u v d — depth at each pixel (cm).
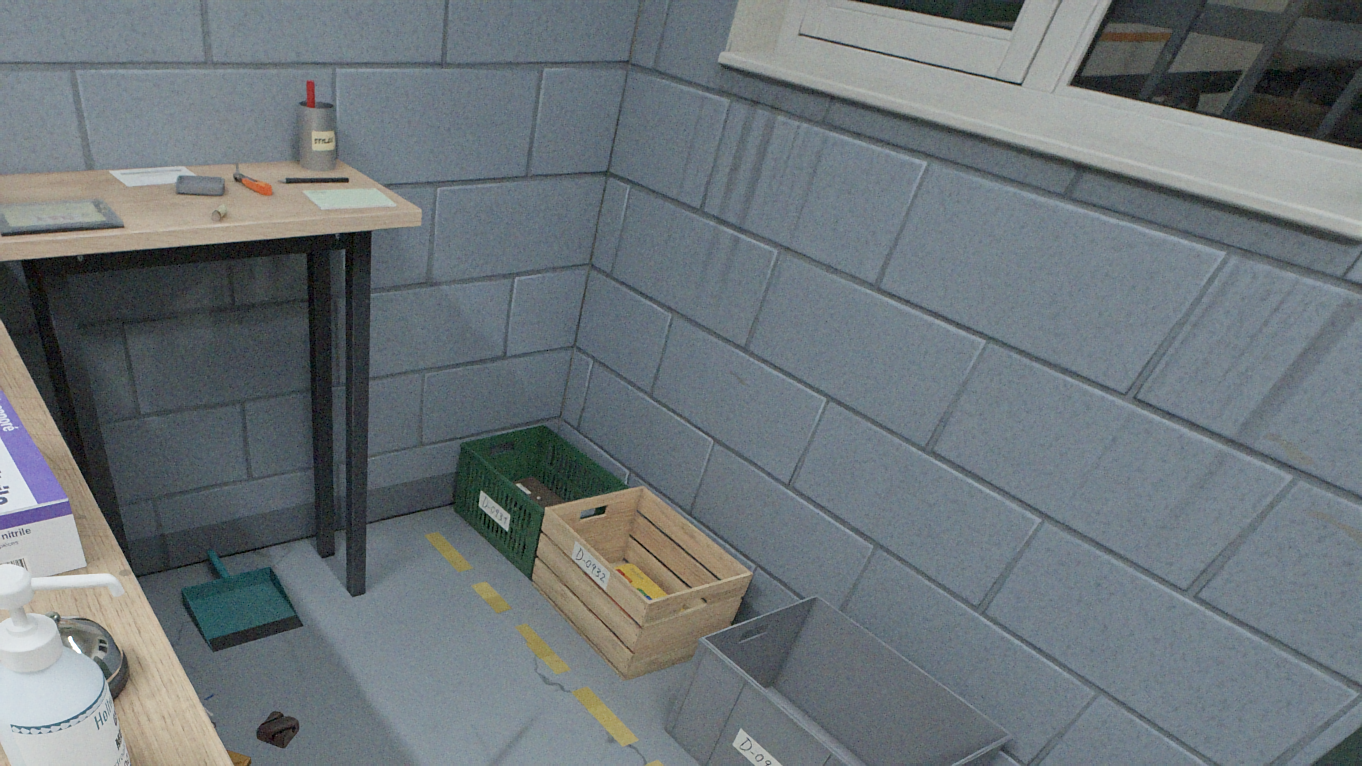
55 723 46.7
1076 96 136.5
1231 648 130.4
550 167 200.2
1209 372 122.3
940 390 155.8
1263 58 122.6
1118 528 138.3
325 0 157.0
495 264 210.2
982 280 144.0
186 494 211.2
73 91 148.2
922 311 154.6
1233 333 118.8
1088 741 152.8
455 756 184.2
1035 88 140.2
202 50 153.0
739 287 186.2
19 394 93.4
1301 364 113.9
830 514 184.7
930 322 153.6
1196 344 122.6
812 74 157.4
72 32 142.8
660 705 200.7
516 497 224.1
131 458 197.7
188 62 153.3
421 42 169.4
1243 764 133.8
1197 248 119.2
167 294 177.5
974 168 140.1
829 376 174.2
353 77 167.6
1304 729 125.9
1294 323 113.3
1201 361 122.7
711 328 196.2
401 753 183.6
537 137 193.8
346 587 222.2
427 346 216.2
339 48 163.2
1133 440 132.8
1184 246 120.4
